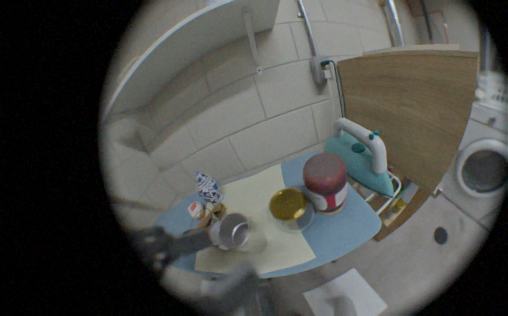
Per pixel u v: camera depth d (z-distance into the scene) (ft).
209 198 0.780
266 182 1.144
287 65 1.400
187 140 1.189
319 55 1.378
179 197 1.291
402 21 1.564
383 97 1.054
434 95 0.468
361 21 1.373
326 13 1.186
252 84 1.344
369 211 0.614
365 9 1.256
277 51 1.279
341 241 0.490
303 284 1.157
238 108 1.388
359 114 1.588
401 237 1.488
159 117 0.811
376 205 2.162
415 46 0.481
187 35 0.379
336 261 1.648
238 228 0.552
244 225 0.586
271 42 1.198
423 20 1.383
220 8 0.352
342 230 0.560
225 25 0.602
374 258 1.357
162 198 0.794
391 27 1.573
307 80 1.568
